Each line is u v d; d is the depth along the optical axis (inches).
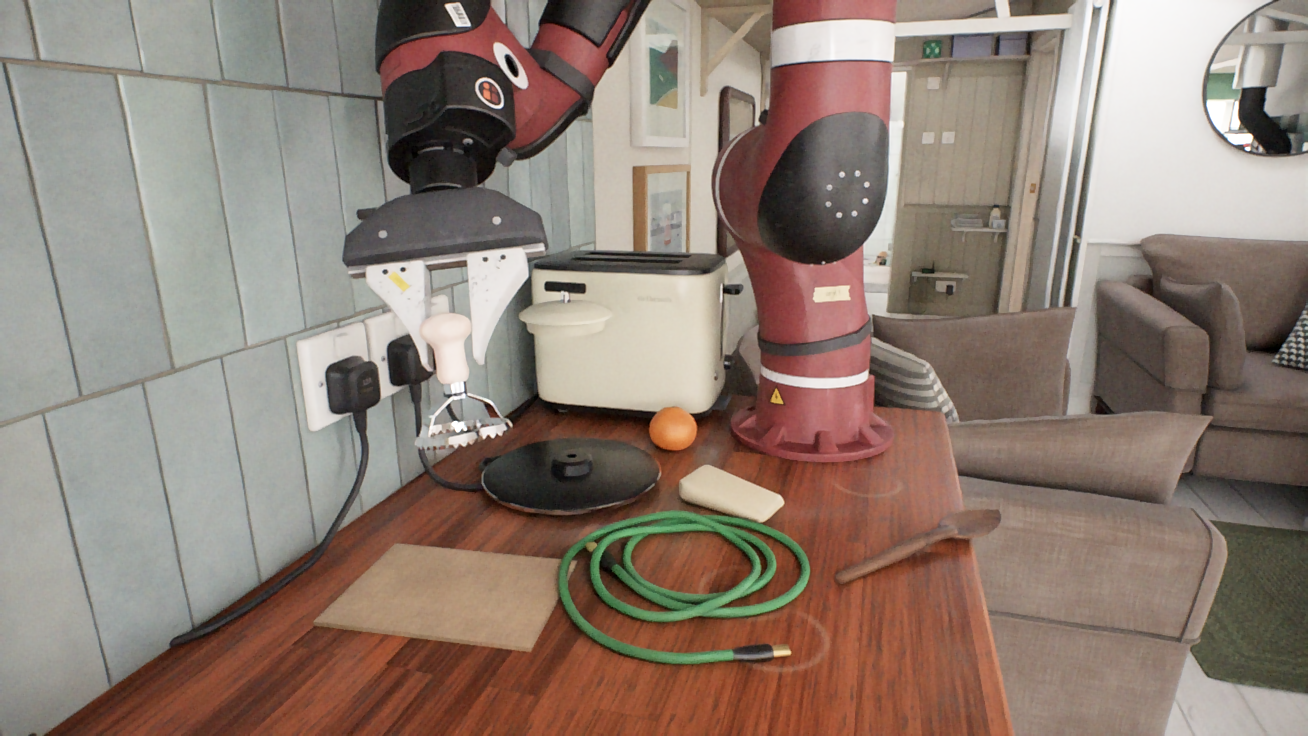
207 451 22.97
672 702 19.99
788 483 33.15
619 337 39.08
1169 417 50.98
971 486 52.69
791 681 20.75
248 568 24.88
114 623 20.48
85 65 18.64
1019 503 50.64
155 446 21.39
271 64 24.21
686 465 35.13
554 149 45.25
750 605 23.75
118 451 20.23
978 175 223.27
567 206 47.70
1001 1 144.43
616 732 18.96
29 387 17.95
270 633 22.98
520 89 24.66
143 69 20.09
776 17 25.93
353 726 19.22
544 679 20.89
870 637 22.61
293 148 25.38
